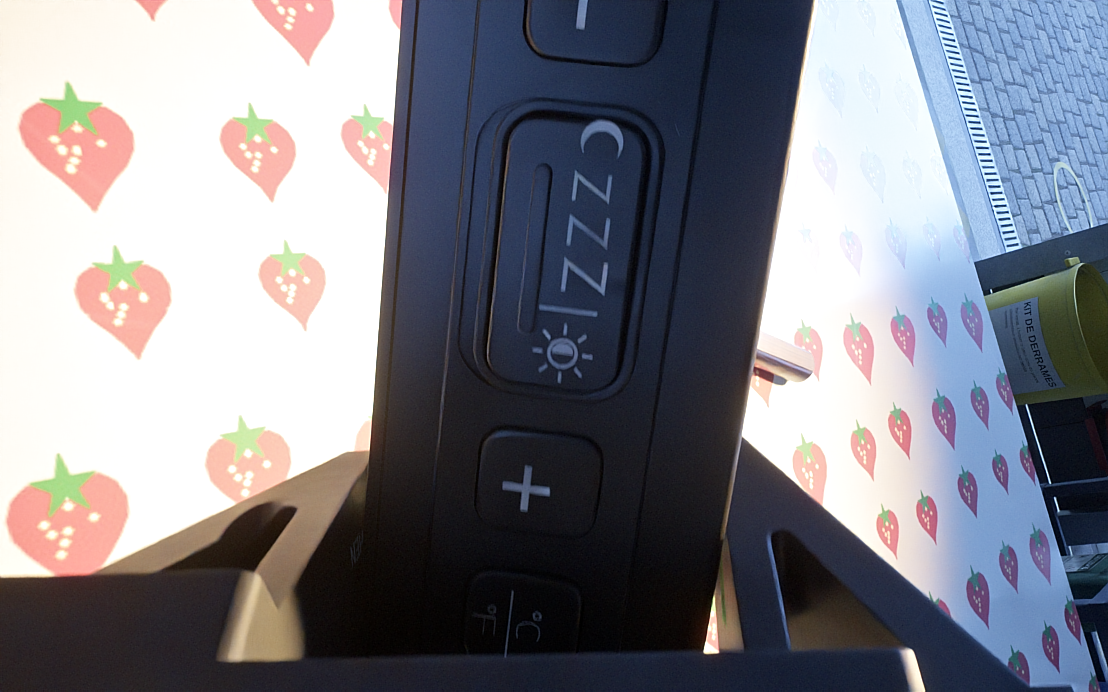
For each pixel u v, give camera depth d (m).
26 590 0.088
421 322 0.111
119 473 0.385
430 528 0.117
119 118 0.420
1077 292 2.631
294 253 0.463
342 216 0.487
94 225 0.402
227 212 0.444
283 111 0.478
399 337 0.112
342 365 0.466
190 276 0.425
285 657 0.094
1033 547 0.939
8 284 0.374
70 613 0.086
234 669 0.080
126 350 0.398
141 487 0.389
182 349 0.415
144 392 0.399
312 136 0.486
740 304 0.107
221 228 0.440
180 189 0.432
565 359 0.106
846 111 0.893
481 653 0.118
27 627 0.085
